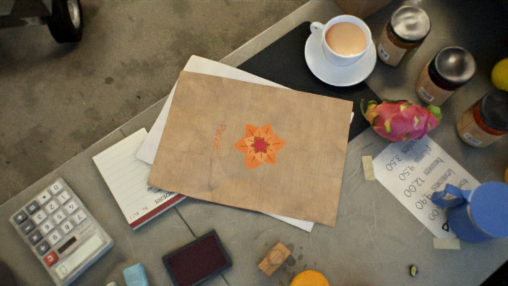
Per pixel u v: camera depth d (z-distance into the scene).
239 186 0.837
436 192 0.806
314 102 0.888
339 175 0.847
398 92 0.903
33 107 1.831
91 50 1.912
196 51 1.915
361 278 0.794
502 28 0.950
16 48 1.912
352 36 0.863
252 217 0.825
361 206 0.833
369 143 0.870
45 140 1.789
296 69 0.913
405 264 0.802
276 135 0.867
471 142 0.848
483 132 0.801
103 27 1.946
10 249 0.804
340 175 0.847
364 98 0.895
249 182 0.839
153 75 1.879
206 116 0.878
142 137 0.855
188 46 1.922
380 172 0.852
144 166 0.838
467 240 0.802
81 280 0.789
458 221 0.780
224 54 1.912
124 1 1.987
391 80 0.911
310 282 0.744
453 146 0.870
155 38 1.932
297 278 0.755
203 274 0.781
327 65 0.907
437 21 0.954
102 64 1.893
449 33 0.945
